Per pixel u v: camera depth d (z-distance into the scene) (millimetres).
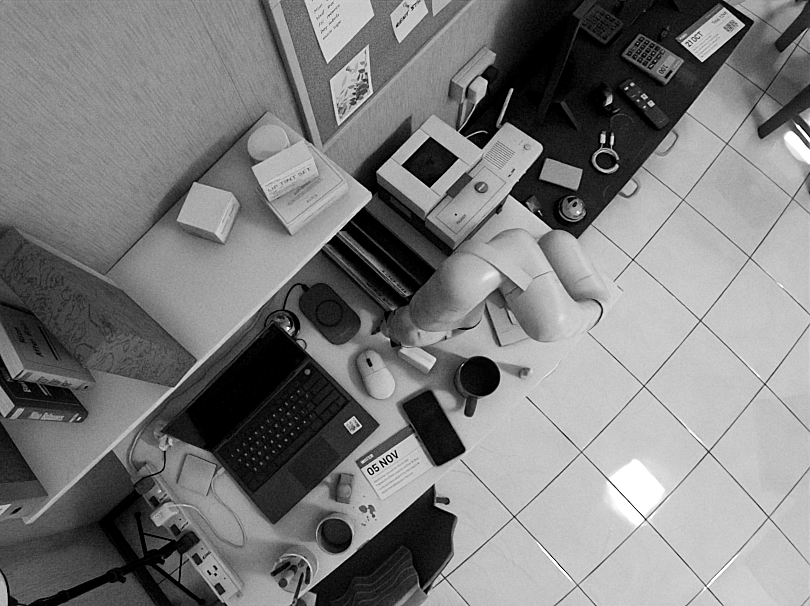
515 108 1368
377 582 1180
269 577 1170
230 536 1225
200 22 610
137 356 625
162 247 834
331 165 724
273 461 1214
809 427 1265
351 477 1139
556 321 690
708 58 1172
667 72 1198
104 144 660
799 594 1164
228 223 778
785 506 1250
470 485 1678
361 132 1078
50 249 678
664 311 1541
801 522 1215
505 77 1409
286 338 1136
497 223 1150
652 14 1255
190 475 1284
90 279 705
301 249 750
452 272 742
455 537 1658
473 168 1082
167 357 687
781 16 1500
